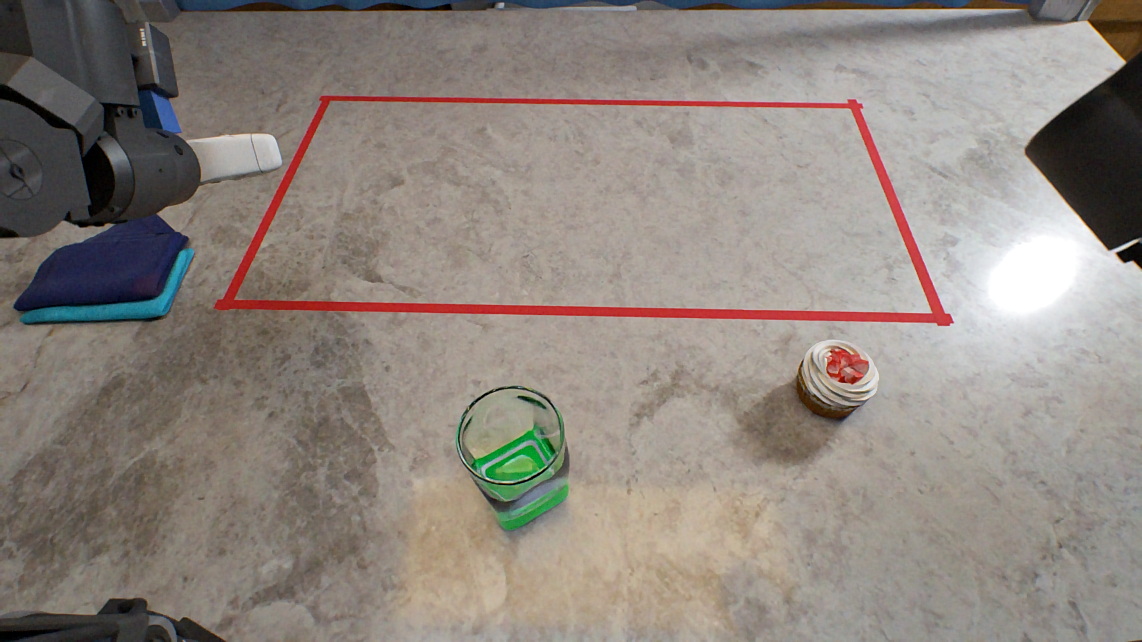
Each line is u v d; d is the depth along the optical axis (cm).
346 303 64.1
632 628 44.7
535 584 46.7
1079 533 48.0
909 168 74.8
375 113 84.8
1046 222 68.7
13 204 25.8
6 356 61.1
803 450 52.8
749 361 58.5
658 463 52.4
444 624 45.2
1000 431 53.4
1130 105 20.5
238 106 86.7
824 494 50.4
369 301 64.2
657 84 87.3
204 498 51.6
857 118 81.2
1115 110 20.8
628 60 91.4
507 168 76.8
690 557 47.6
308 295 64.9
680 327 61.1
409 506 50.7
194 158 40.0
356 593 46.7
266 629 45.3
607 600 45.9
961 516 49.0
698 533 48.7
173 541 49.4
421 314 63.0
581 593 46.2
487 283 65.3
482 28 98.3
